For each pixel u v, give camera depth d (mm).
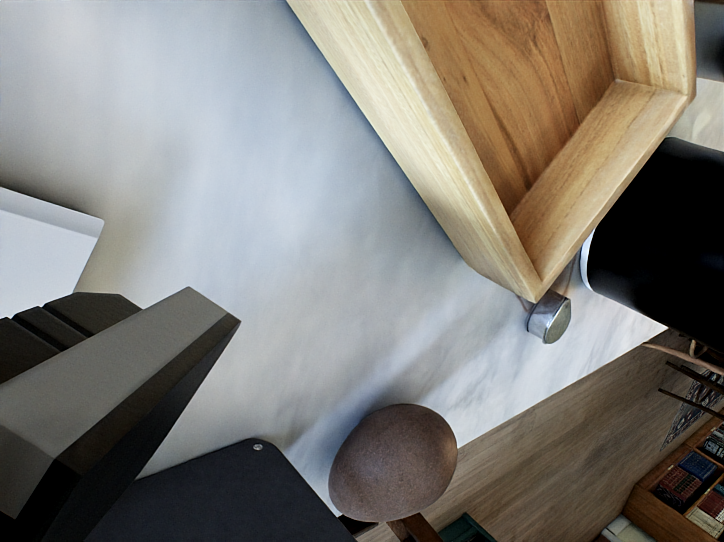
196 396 252
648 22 288
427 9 227
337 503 308
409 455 302
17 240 168
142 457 55
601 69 324
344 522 844
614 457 3673
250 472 264
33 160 171
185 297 57
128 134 186
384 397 347
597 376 2795
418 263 312
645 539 4392
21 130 166
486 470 2418
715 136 501
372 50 182
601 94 335
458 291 349
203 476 257
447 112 198
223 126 205
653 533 4366
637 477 4369
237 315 247
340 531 243
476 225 260
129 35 173
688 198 375
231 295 240
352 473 304
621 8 292
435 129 200
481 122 277
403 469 299
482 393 429
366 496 300
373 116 232
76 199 184
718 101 473
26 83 162
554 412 2634
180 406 59
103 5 166
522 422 2442
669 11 274
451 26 238
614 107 330
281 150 225
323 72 222
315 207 249
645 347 3084
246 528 237
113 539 222
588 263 428
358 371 319
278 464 271
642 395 3459
